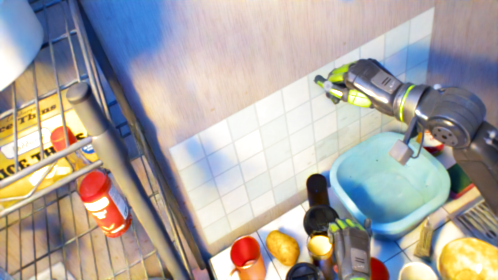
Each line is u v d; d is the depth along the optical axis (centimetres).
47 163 35.3
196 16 79.5
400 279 93.1
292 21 89.7
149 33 77.3
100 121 35.3
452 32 114.2
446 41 115.1
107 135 36.0
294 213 121.1
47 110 67.9
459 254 100.4
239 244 108.9
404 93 68.0
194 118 92.1
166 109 87.7
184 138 93.8
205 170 101.9
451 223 109.1
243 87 93.4
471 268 99.8
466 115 61.7
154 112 86.8
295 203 125.3
